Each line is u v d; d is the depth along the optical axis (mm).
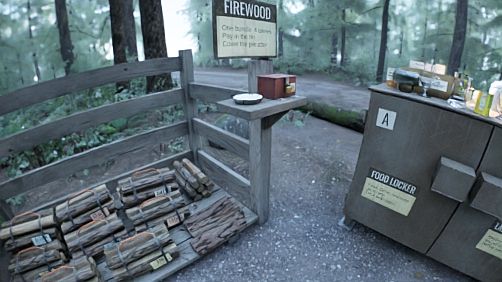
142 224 1038
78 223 845
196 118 1621
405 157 814
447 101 716
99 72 1043
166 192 1199
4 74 4644
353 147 2385
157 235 925
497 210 432
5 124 2932
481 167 529
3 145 686
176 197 1211
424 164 745
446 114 615
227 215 1207
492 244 491
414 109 723
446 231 693
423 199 777
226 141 1328
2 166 1801
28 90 743
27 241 621
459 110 563
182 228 1157
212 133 1438
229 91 1139
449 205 672
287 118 3170
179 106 4222
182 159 1720
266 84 786
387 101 812
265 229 1292
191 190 1346
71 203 888
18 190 798
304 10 21485
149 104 1367
